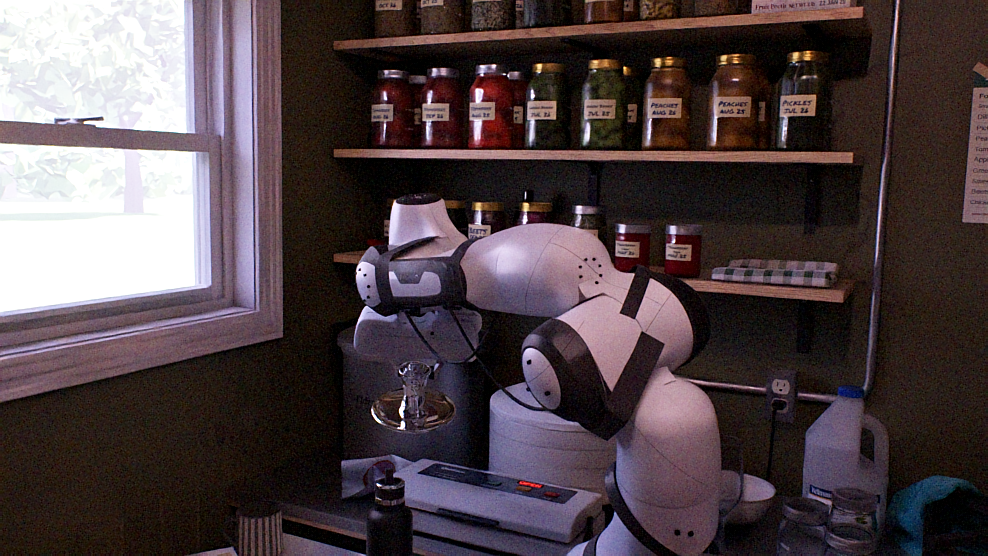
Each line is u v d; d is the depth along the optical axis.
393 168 2.152
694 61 1.784
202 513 1.710
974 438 1.609
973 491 1.467
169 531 1.637
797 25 1.513
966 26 1.553
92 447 1.471
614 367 0.859
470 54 1.964
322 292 1.996
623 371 0.862
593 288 0.921
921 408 1.646
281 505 1.691
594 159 1.673
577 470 1.608
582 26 1.659
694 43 1.737
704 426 0.851
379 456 1.805
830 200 1.687
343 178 2.035
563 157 1.703
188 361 1.649
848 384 1.703
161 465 1.608
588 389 0.849
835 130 1.671
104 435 1.491
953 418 1.622
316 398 2.004
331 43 1.960
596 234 1.745
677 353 0.904
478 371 1.804
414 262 1.092
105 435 1.493
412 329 1.353
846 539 1.251
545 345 0.861
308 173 1.921
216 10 1.757
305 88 1.892
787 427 1.765
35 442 1.376
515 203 2.004
